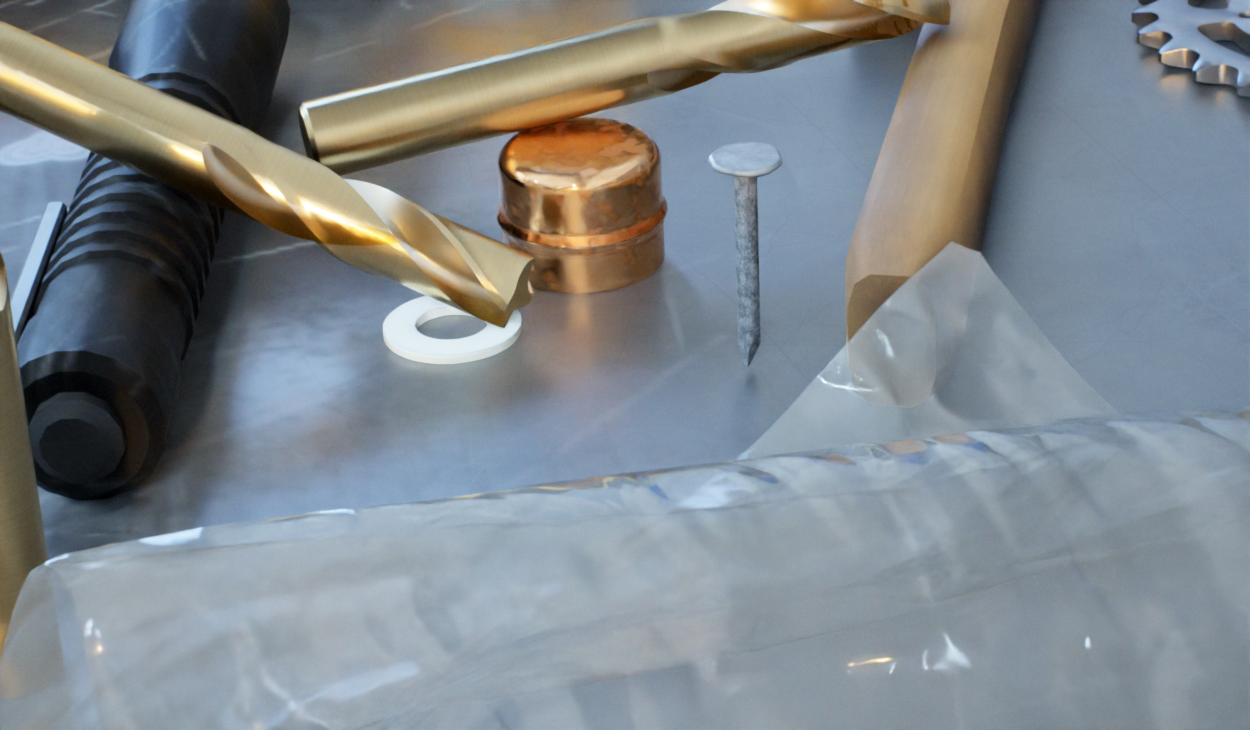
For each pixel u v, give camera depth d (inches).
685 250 19.03
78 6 22.99
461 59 21.76
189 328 17.50
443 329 18.26
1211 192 19.44
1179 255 18.70
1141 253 18.74
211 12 20.03
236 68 19.85
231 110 19.46
